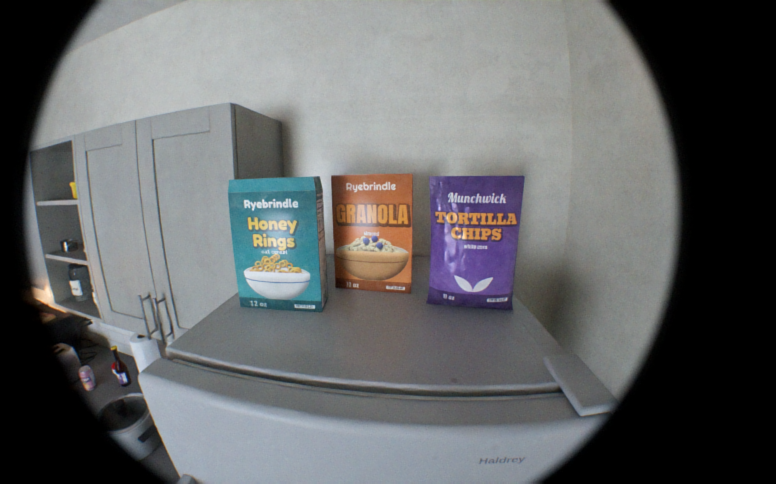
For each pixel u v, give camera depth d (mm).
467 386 325
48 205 927
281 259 539
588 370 295
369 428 278
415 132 881
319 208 540
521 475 253
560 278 865
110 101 1078
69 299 986
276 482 320
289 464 307
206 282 740
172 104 1019
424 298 592
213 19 936
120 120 1081
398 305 566
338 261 653
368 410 301
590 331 672
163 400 331
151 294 781
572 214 806
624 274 558
